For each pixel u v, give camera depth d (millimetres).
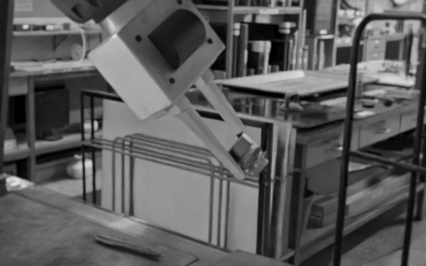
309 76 4189
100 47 584
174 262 963
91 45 4950
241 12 5461
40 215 1140
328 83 3892
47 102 4296
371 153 4412
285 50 6141
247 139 648
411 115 3497
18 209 1166
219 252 1039
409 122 3491
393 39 8405
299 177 2596
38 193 1301
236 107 2924
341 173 2257
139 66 575
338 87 3528
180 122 2689
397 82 3991
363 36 7728
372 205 3357
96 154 4794
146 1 596
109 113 2949
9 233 1052
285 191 2511
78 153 4778
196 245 1064
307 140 2539
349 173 2271
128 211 2953
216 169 2496
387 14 2235
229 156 640
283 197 2470
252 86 3653
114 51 579
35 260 953
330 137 2759
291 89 3592
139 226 1140
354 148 2975
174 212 2775
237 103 3029
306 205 2836
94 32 4605
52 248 998
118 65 587
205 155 2519
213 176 2428
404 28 8627
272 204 2506
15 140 4071
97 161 4814
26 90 4009
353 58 2161
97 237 1030
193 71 613
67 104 4447
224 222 2611
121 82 599
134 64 577
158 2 610
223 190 2593
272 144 2333
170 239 1086
